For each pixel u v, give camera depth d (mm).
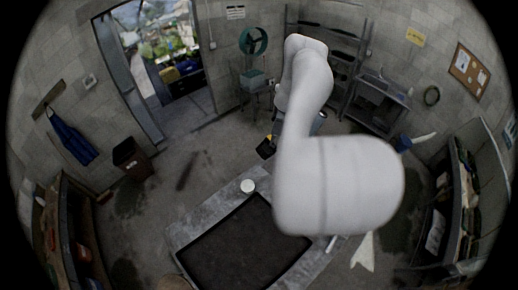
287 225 98
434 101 1240
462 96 745
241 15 1656
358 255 1084
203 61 1858
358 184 81
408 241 1013
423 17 726
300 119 148
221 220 669
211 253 579
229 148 2078
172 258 1102
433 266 371
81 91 790
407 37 1134
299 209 91
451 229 433
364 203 78
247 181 826
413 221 1164
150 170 1711
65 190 690
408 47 1214
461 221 360
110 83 1051
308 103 167
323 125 2363
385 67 1706
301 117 151
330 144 106
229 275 510
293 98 165
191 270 508
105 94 1061
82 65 669
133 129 1562
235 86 2434
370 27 1482
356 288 833
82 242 702
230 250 595
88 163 1116
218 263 548
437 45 791
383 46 1535
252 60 2327
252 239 635
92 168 1236
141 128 1665
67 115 725
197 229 660
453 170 808
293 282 485
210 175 1798
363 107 2428
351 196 81
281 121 421
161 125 2451
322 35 2225
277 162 116
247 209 739
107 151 1367
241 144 2123
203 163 1915
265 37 1767
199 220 693
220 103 2430
